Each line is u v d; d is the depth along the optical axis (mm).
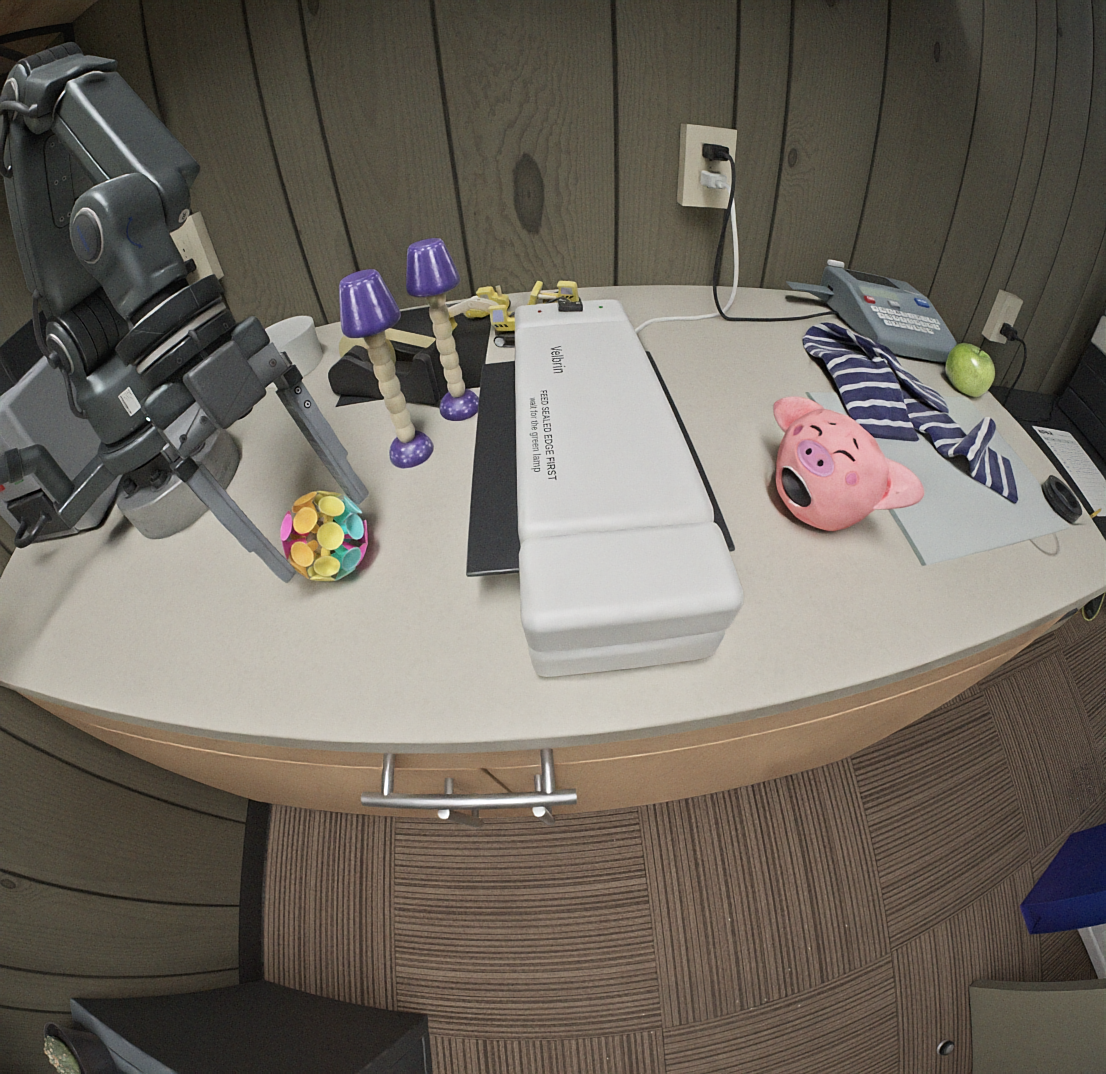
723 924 732
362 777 421
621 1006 630
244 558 327
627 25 331
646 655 232
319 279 568
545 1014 626
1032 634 341
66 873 293
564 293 542
